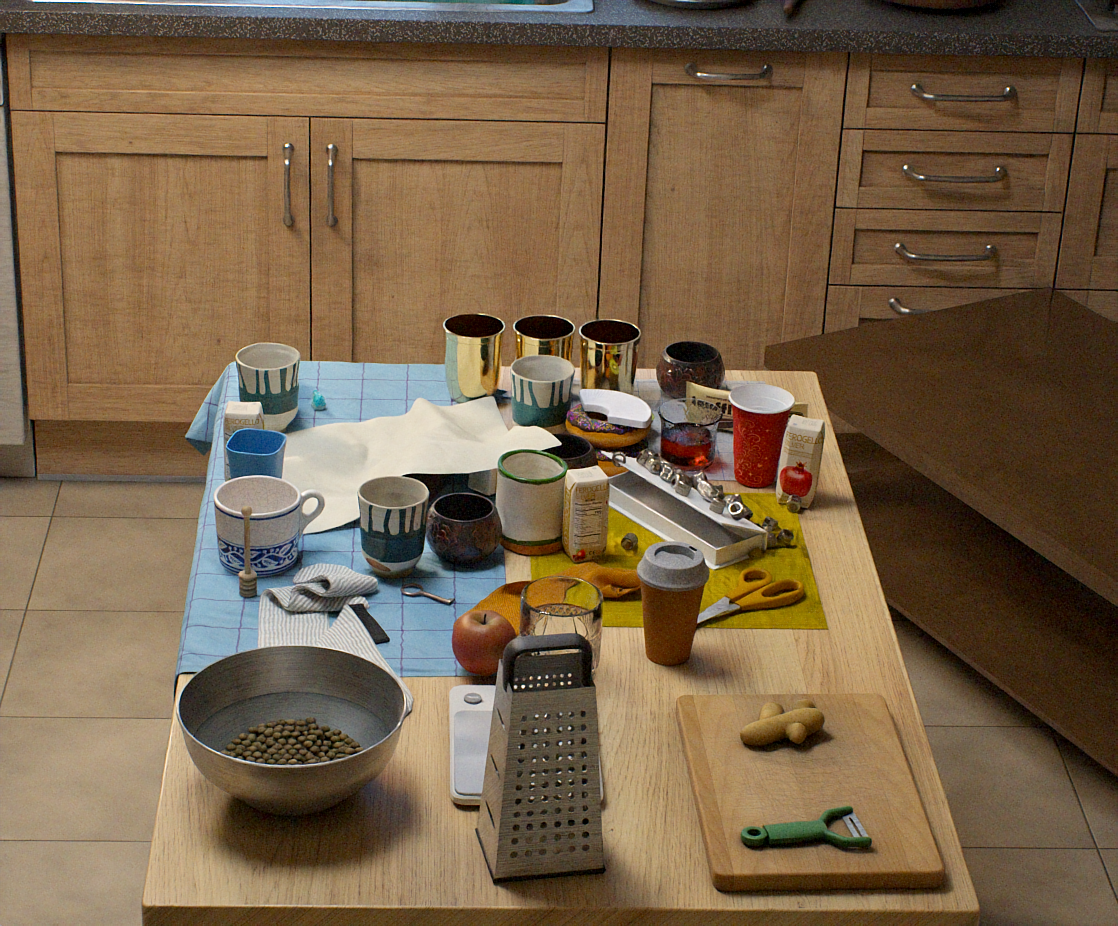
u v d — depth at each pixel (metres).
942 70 4.407
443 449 3.122
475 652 2.743
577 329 4.601
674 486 3.066
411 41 4.309
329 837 2.512
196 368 4.616
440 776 2.612
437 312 4.584
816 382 3.475
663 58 4.379
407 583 2.953
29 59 4.338
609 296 4.574
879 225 4.533
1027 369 4.281
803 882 2.457
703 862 2.497
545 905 2.428
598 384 3.342
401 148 4.434
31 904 3.637
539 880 2.462
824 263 4.561
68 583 4.435
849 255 4.556
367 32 4.299
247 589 2.908
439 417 3.255
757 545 3.042
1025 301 4.534
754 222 4.529
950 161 4.491
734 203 4.512
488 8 4.350
